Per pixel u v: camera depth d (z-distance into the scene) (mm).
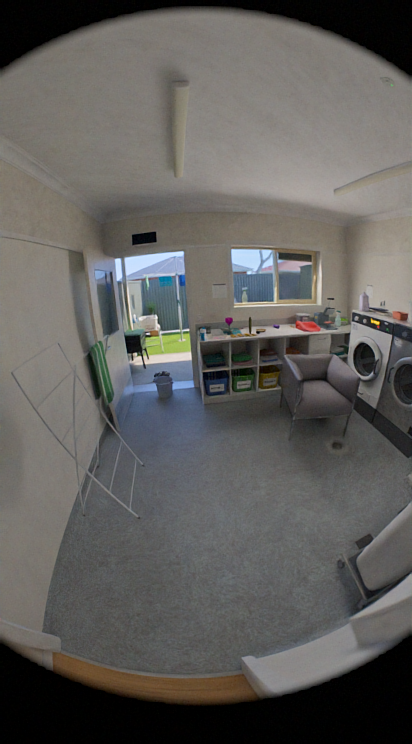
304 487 1492
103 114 585
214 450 2085
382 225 1983
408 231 1564
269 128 840
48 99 278
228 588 784
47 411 1291
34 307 1219
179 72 353
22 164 694
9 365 944
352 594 480
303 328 2767
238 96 550
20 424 968
